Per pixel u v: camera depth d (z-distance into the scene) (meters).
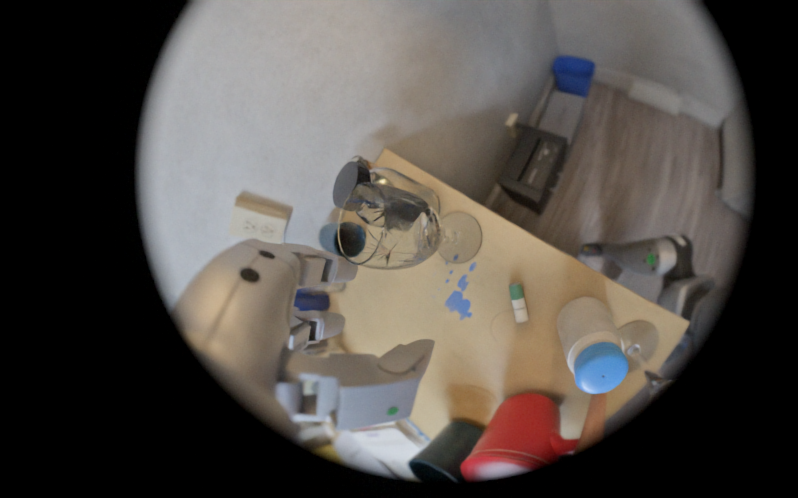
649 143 0.722
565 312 0.137
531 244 0.201
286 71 0.219
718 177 0.363
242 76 0.165
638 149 0.760
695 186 0.474
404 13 0.315
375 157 0.430
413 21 0.339
